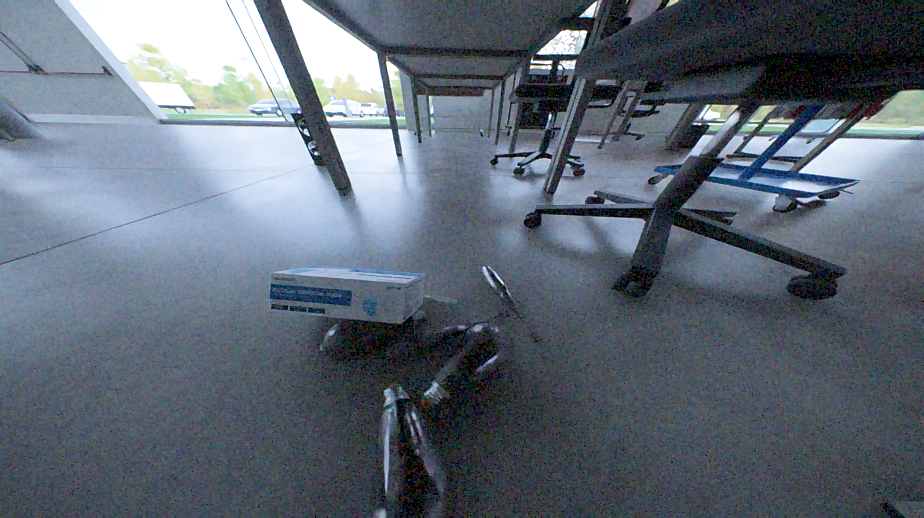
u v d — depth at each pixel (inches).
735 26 8.37
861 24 7.60
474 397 10.03
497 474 7.88
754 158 77.84
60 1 142.08
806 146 122.00
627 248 21.87
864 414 9.73
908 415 9.72
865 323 14.18
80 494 7.29
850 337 13.23
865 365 11.71
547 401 9.94
